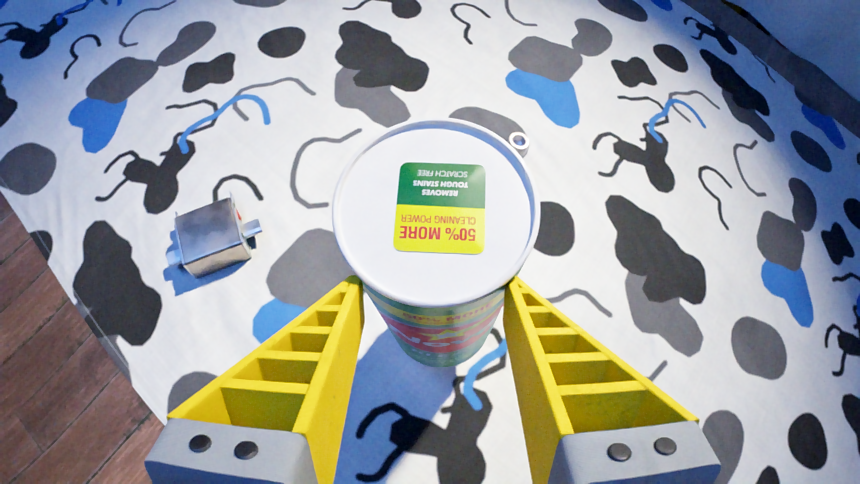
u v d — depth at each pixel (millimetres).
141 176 380
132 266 344
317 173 400
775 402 354
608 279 388
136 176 379
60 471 267
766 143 497
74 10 472
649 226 417
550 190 420
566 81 485
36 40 443
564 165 434
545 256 391
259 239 368
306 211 384
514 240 147
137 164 385
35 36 446
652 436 77
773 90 552
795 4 569
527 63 489
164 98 420
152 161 388
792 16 582
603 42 526
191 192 379
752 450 333
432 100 449
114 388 301
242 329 336
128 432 289
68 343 309
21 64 425
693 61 542
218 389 91
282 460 73
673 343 370
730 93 527
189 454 71
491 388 340
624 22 554
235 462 71
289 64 452
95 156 383
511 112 454
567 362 104
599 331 368
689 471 69
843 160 515
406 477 306
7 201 352
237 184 387
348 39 476
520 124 449
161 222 364
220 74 439
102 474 272
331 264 367
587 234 405
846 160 516
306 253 368
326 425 96
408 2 514
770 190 463
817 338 388
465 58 481
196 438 74
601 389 93
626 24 552
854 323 401
